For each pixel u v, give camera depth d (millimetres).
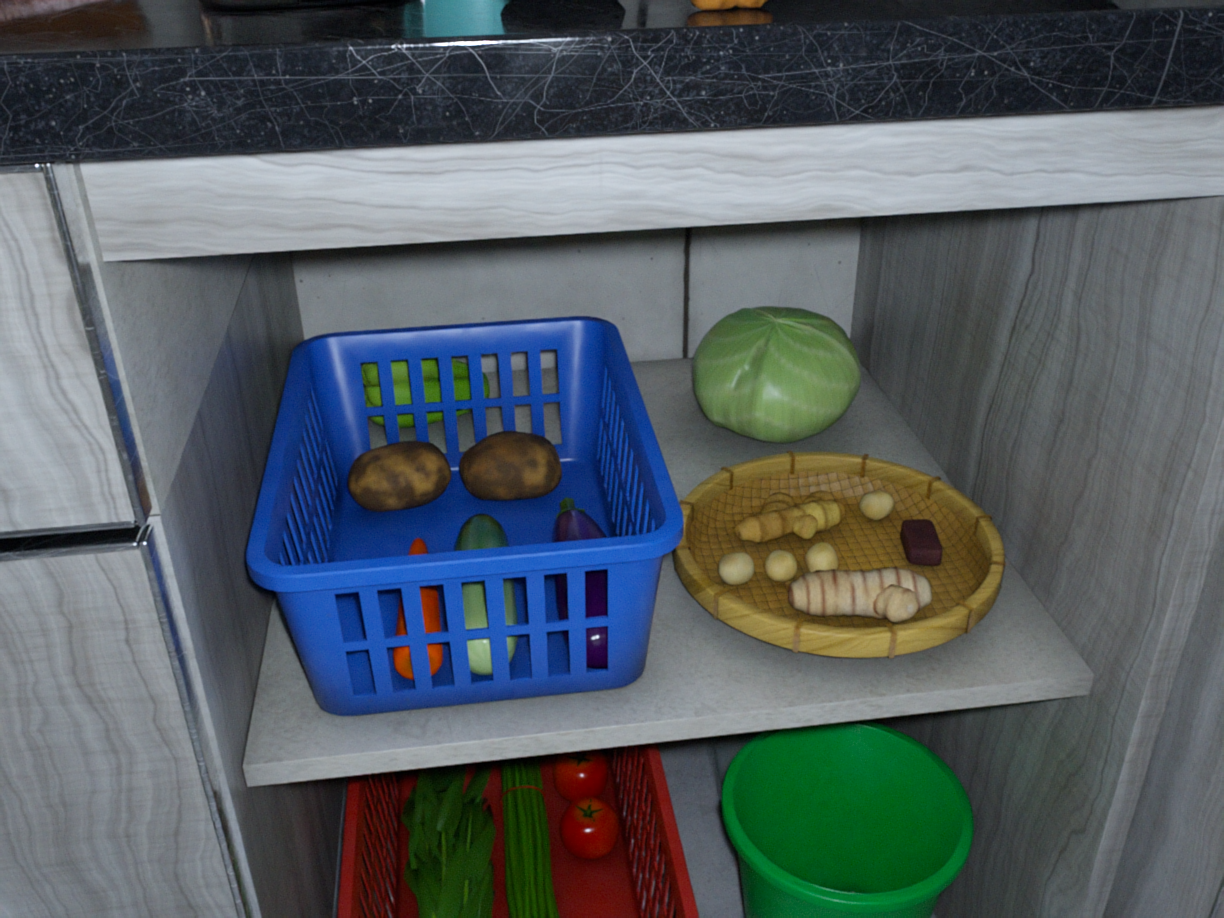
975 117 546
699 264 1152
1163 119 559
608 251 1132
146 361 578
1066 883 835
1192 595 678
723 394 997
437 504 957
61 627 583
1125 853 863
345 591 681
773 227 1143
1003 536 891
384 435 1064
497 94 457
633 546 680
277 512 729
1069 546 791
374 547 904
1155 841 821
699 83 465
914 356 1041
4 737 612
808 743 1024
